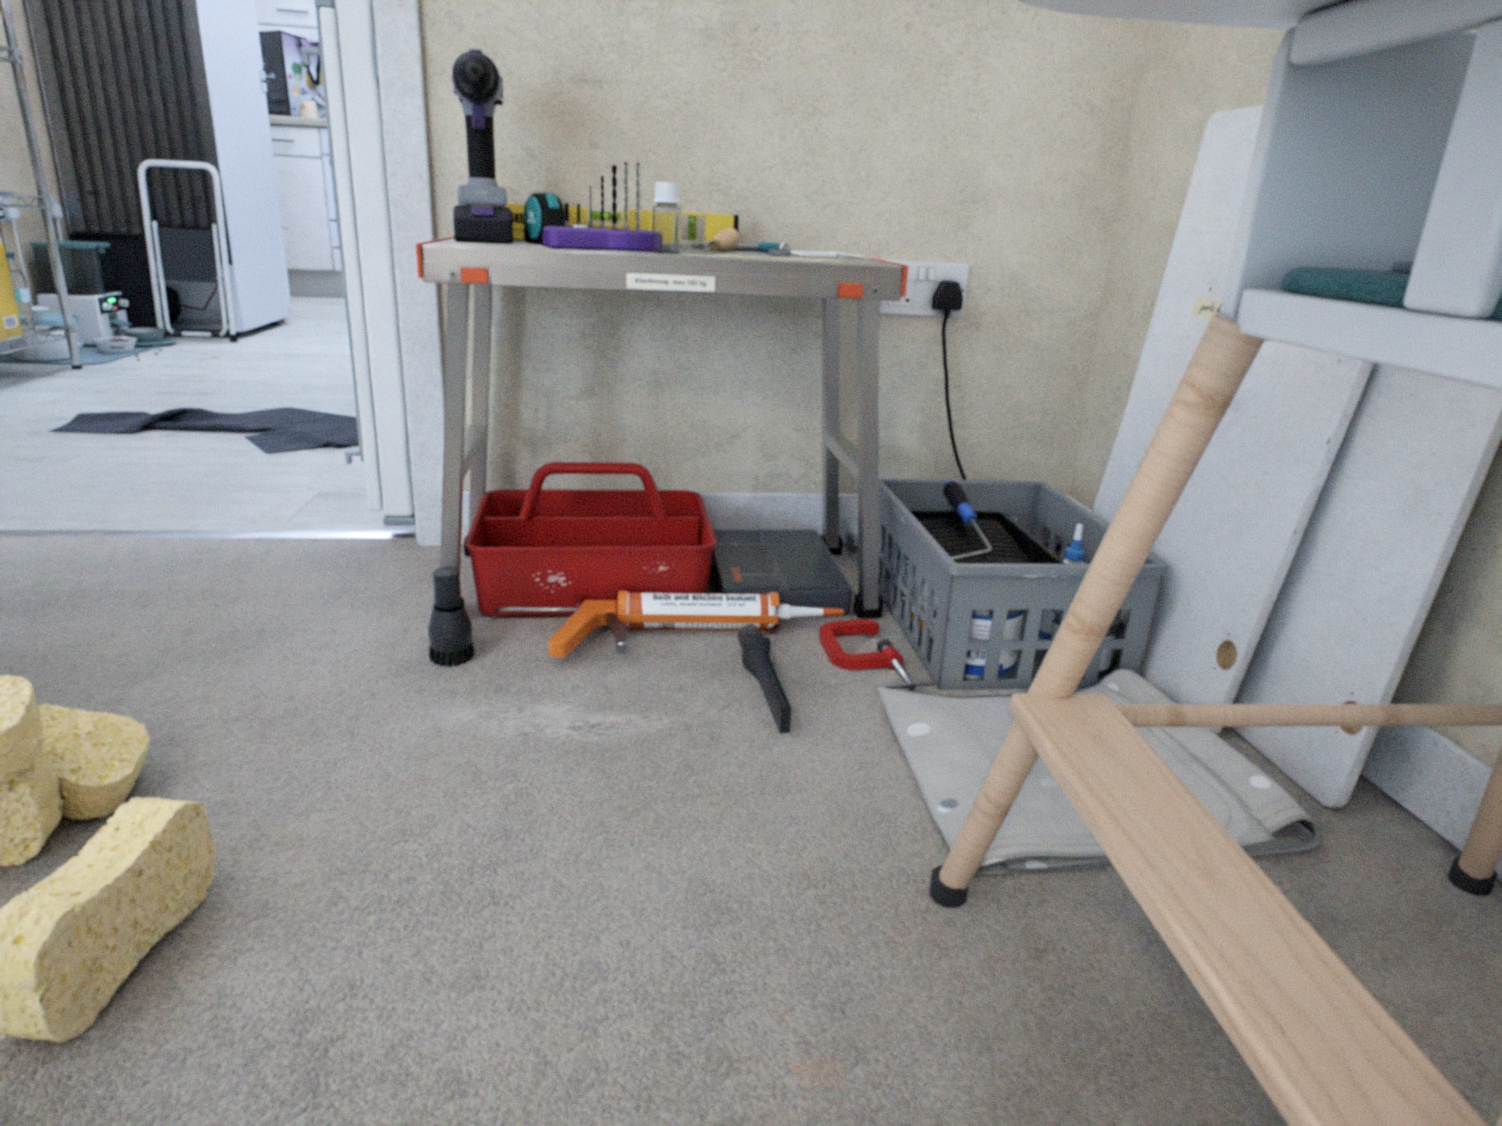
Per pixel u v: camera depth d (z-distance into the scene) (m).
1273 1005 0.430
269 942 0.735
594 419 1.562
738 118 1.433
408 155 1.376
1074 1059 0.669
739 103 1.426
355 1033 0.660
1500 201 0.387
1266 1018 0.423
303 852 0.837
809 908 0.801
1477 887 0.857
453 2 1.329
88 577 1.391
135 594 1.342
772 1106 0.622
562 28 1.359
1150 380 1.314
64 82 3.264
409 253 1.422
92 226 3.428
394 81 1.341
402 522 1.595
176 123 3.353
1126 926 0.799
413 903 0.784
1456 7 0.409
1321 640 1.005
